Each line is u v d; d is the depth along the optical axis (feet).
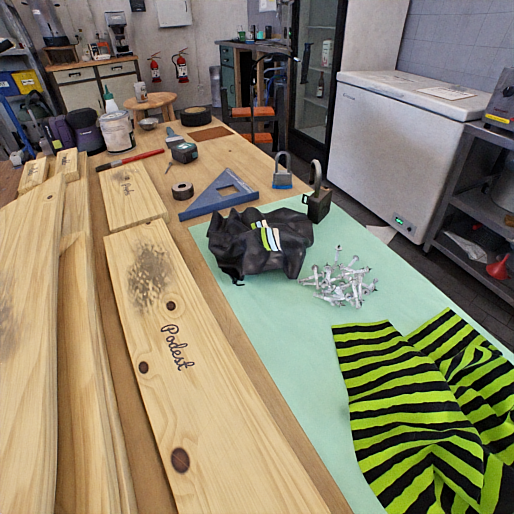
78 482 0.735
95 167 2.721
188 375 1.091
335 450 0.953
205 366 1.121
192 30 11.573
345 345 1.274
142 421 1.027
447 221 5.654
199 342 1.203
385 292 1.506
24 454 0.714
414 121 4.720
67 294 1.272
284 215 1.938
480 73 5.265
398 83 5.134
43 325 1.036
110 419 0.948
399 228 5.900
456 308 1.410
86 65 9.391
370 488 0.858
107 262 1.693
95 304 1.350
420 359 1.081
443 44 5.676
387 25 5.954
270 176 2.465
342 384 1.143
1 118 3.850
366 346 1.251
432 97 4.355
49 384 0.891
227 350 1.177
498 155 5.137
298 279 1.549
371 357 1.189
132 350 1.165
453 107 4.011
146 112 11.550
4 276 1.234
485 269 4.631
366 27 5.770
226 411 0.989
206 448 0.891
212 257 1.717
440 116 4.258
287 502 0.775
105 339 1.297
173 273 1.503
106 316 1.397
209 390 1.047
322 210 1.907
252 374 1.188
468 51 5.313
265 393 1.126
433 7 5.586
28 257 1.336
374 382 1.100
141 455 0.936
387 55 6.448
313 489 0.799
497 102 3.458
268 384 1.155
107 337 1.306
